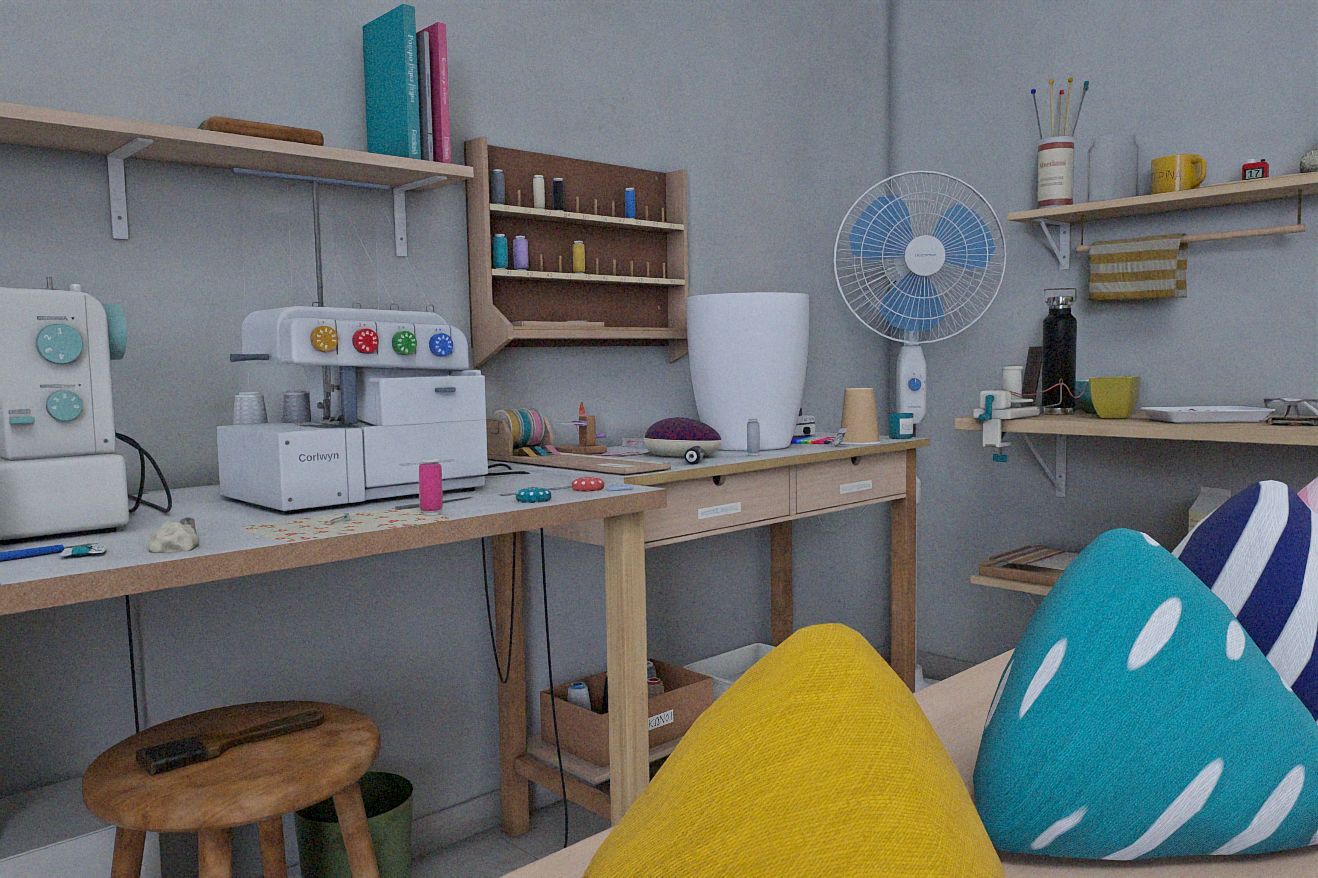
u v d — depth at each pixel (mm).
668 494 1666
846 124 2647
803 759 101
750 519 1813
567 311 2027
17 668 1399
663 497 1419
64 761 1445
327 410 1341
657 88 2175
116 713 1490
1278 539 211
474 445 1413
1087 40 2371
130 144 1358
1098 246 2261
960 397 2687
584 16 2027
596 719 1827
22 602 881
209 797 1043
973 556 2694
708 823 105
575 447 1931
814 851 97
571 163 2015
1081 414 2264
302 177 1446
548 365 2010
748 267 2409
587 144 2049
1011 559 2348
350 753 1154
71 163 1412
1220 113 2174
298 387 1656
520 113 1932
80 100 1416
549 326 1866
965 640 2731
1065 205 2329
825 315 2627
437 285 1826
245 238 1584
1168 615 156
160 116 1489
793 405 1962
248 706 1318
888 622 2909
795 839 99
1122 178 2211
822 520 2664
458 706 1904
